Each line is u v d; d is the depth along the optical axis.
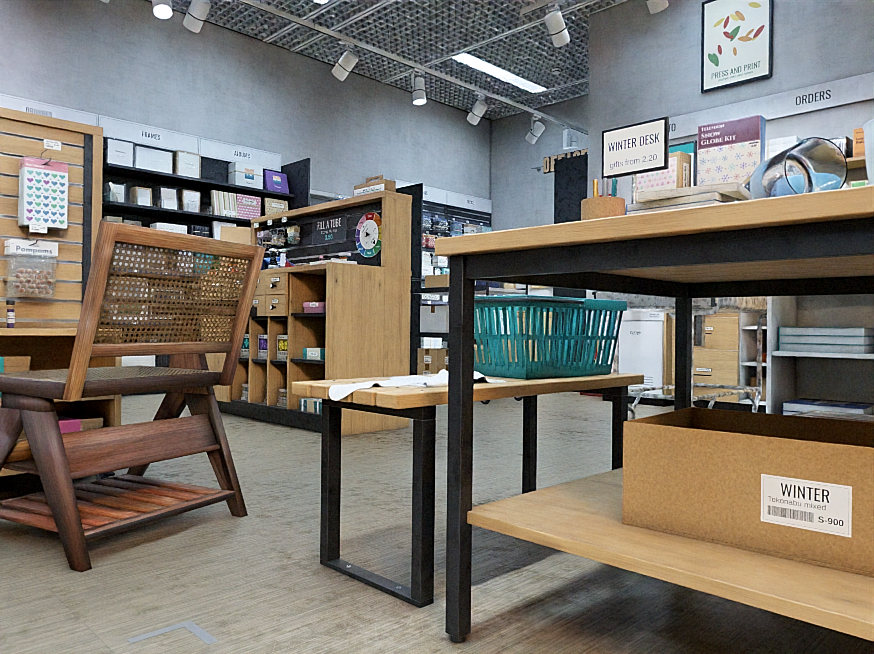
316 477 2.587
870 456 0.933
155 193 6.027
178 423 1.985
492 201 9.429
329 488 1.626
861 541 0.939
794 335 2.857
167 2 4.127
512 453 3.134
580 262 1.061
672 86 5.658
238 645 1.218
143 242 1.633
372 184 3.891
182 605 1.389
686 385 1.882
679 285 1.866
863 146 4.471
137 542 1.788
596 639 1.258
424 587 1.395
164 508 1.843
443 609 1.385
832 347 2.746
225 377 2.023
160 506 1.861
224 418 4.203
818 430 1.255
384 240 3.791
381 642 1.236
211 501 1.957
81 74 5.708
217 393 4.389
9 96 5.266
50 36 5.539
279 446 3.245
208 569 1.596
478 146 9.288
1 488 2.353
